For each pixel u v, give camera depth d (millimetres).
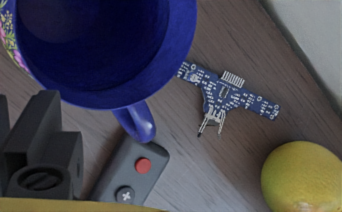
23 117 113
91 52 336
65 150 115
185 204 426
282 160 405
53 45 337
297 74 442
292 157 401
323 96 463
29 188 92
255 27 410
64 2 334
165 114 395
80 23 343
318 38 404
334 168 389
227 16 396
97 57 331
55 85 243
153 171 384
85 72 319
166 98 391
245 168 444
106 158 383
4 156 97
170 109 396
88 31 346
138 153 374
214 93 401
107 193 372
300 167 390
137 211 59
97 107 242
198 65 396
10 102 340
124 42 326
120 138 383
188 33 255
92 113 368
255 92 427
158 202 414
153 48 292
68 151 115
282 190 394
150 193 408
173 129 402
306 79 448
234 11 397
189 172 419
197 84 392
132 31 324
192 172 421
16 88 339
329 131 479
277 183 399
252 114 432
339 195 383
